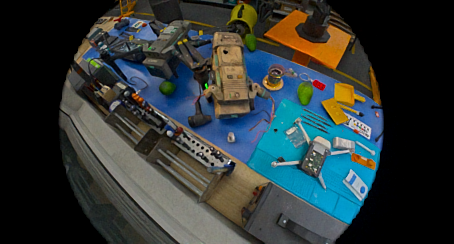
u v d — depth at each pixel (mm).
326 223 292
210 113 633
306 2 1346
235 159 538
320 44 706
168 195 421
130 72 818
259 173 503
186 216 391
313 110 587
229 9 2448
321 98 608
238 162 532
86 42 1170
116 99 606
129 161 481
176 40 642
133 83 772
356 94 598
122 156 492
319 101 603
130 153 494
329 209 423
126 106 616
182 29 666
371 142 496
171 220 375
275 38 752
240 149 550
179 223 384
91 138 503
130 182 423
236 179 507
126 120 583
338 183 455
